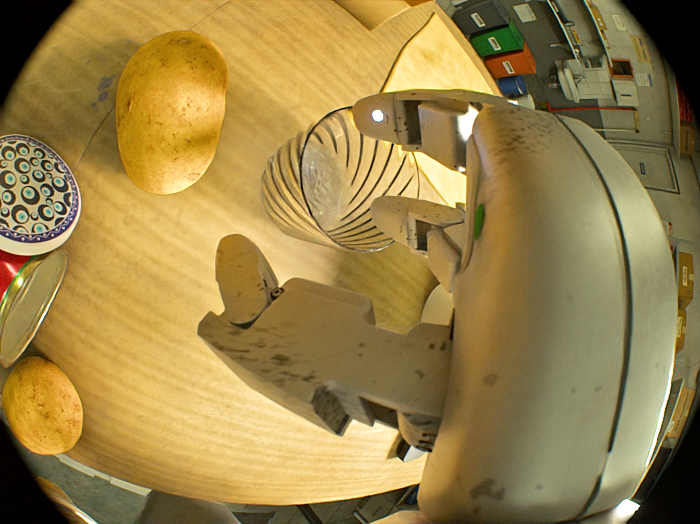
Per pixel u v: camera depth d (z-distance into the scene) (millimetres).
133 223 145
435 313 302
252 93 176
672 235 1040
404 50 250
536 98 2157
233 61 160
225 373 197
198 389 184
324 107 212
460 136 72
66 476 464
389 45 239
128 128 92
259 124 185
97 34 80
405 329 308
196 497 181
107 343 139
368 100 107
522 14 1299
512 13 1360
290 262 218
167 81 89
